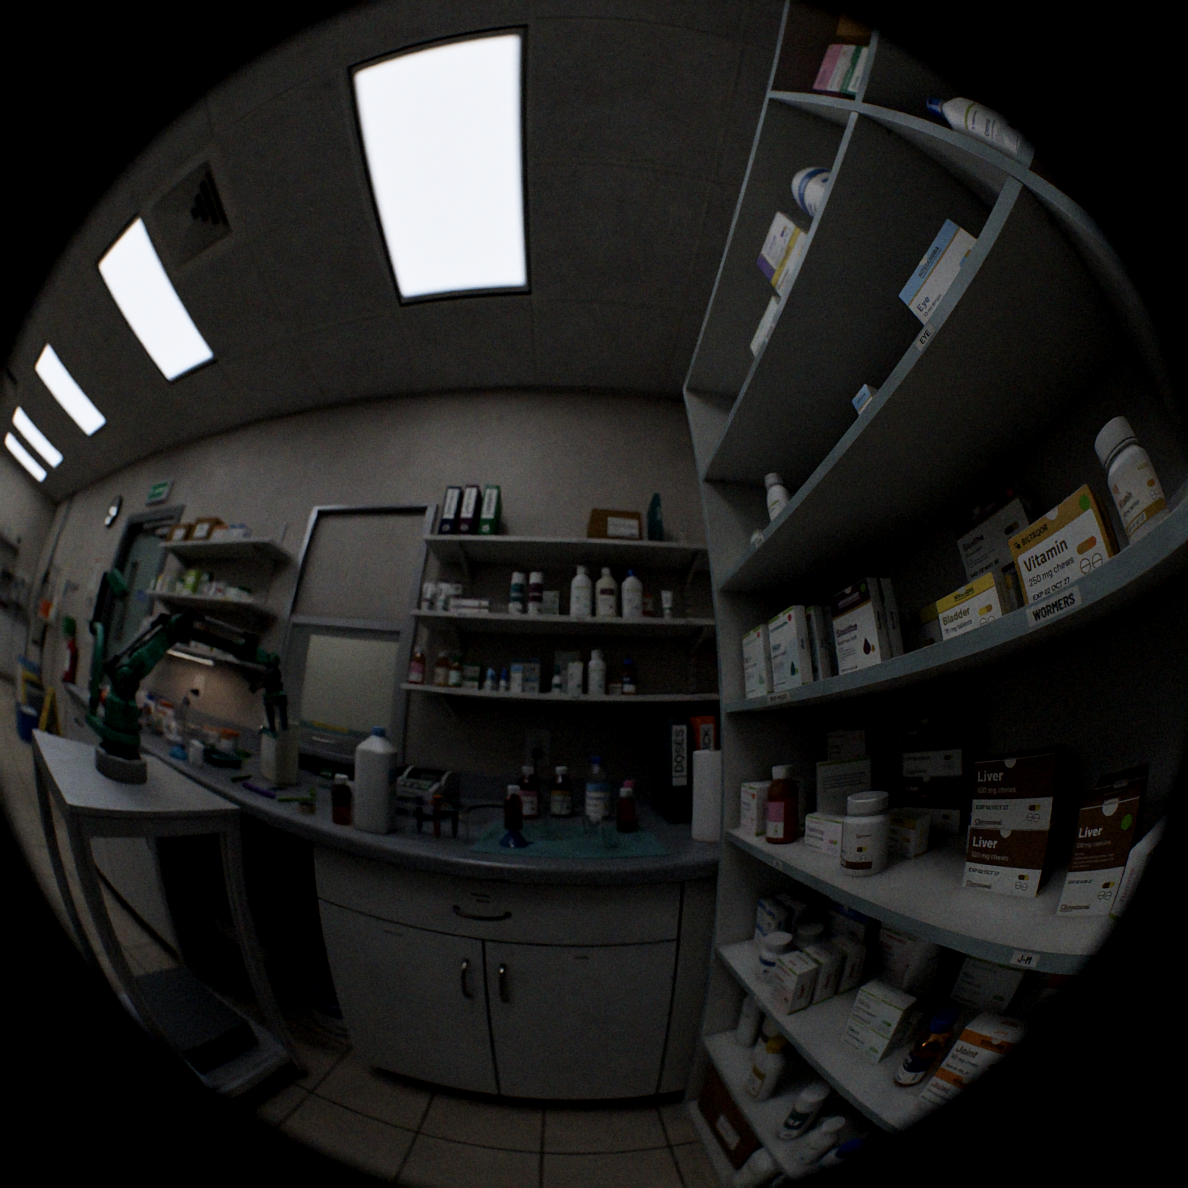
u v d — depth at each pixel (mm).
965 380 213
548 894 589
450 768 1205
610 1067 402
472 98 469
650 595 1383
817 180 264
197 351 1104
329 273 1020
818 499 440
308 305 1135
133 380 990
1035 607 130
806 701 485
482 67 348
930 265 176
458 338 1479
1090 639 163
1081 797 118
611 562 1447
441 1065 365
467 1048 406
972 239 111
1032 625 132
